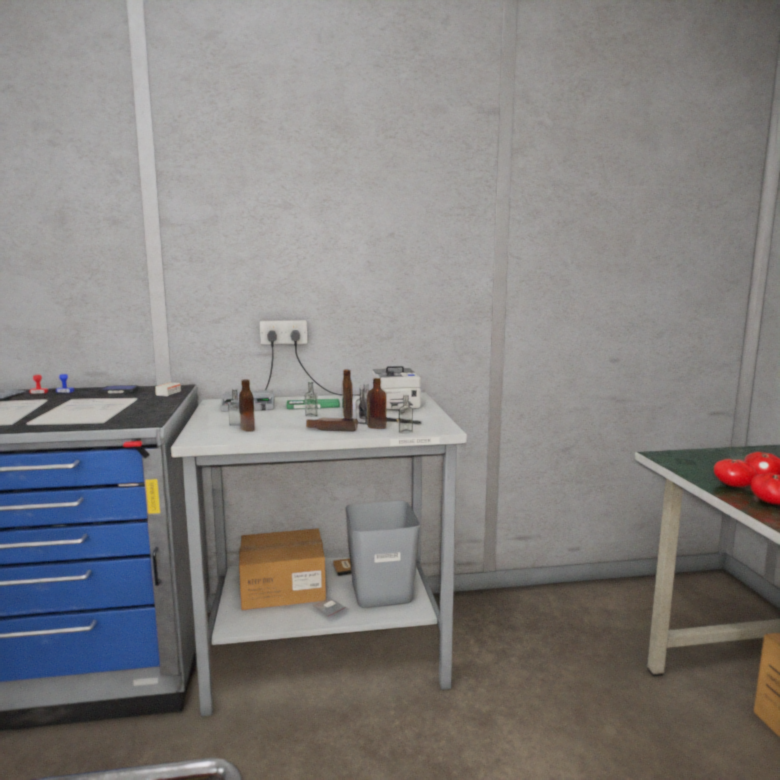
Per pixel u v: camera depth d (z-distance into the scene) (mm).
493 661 2168
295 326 2258
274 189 2185
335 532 2487
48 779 667
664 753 1766
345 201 2232
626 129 2343
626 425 2599
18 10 1954
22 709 1841
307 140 2170
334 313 2308
